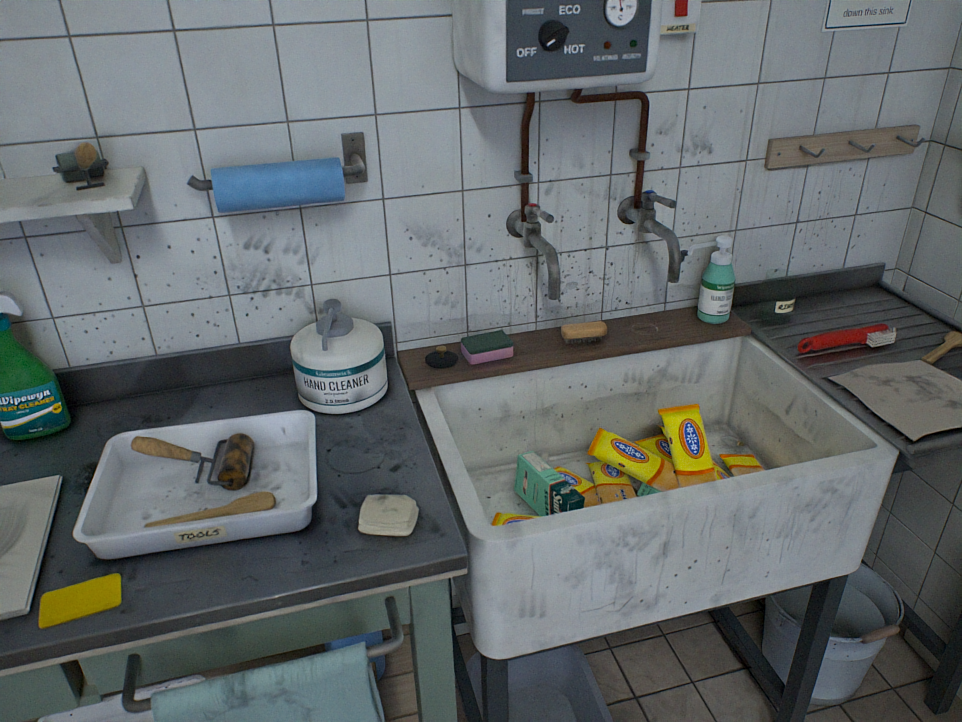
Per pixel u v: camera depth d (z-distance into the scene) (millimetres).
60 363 1414
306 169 1256
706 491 1206
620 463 1424
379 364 1398
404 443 1311
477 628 1244
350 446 1307
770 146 1577
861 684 1909
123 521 1149
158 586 1038
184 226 1354
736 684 1917
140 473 1249
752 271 1737
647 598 1280
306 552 1088
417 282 1527
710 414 1748
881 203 1741
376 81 1322
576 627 1268
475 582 1187
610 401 1651
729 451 1689
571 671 1863
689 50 1445
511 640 1239
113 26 1180
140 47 1203
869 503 1313
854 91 1582
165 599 1018
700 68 1468
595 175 1518
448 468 1272
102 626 981
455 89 1364
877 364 1507
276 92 1288
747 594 1350
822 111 1585
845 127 1618
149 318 1417
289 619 1103
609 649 2022
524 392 1579
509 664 1874
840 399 1411
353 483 1220
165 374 1461
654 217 1497
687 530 1220
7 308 1248
